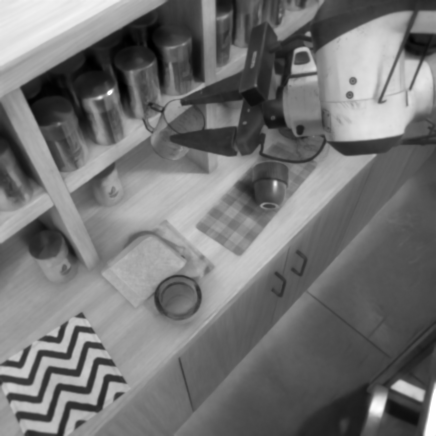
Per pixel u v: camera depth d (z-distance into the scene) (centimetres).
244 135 63.7
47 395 82.4
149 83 76.3
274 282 119.7
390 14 45.9
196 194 106.6
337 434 144.2
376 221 187.3
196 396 131.0
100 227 101.9
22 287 94.2
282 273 120.5
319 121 61.7
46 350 86.8
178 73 80.9
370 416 133.9
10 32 53.1
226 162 111.8
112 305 91.8
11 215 71.0
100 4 56.0
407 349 119.3
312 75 61.7
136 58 74.8
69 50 54.2
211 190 107.2
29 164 69.6
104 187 99.0
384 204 182.7
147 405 98.7
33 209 72.9
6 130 65.9
